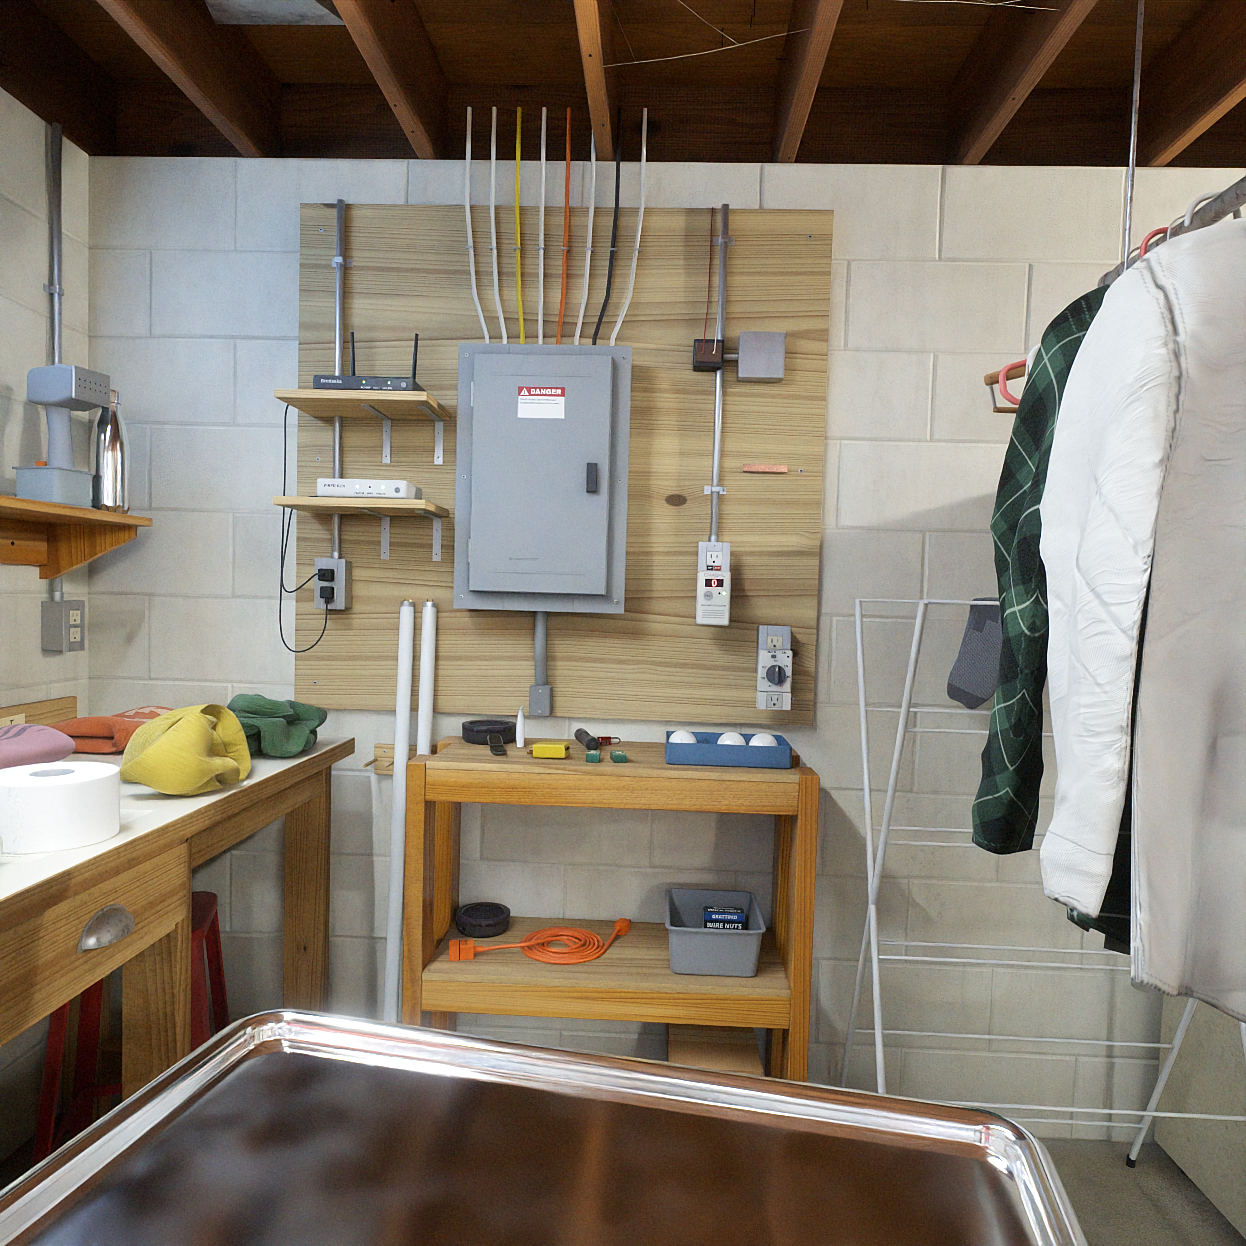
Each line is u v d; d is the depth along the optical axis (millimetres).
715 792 1665
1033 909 1988
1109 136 2016
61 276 1879
